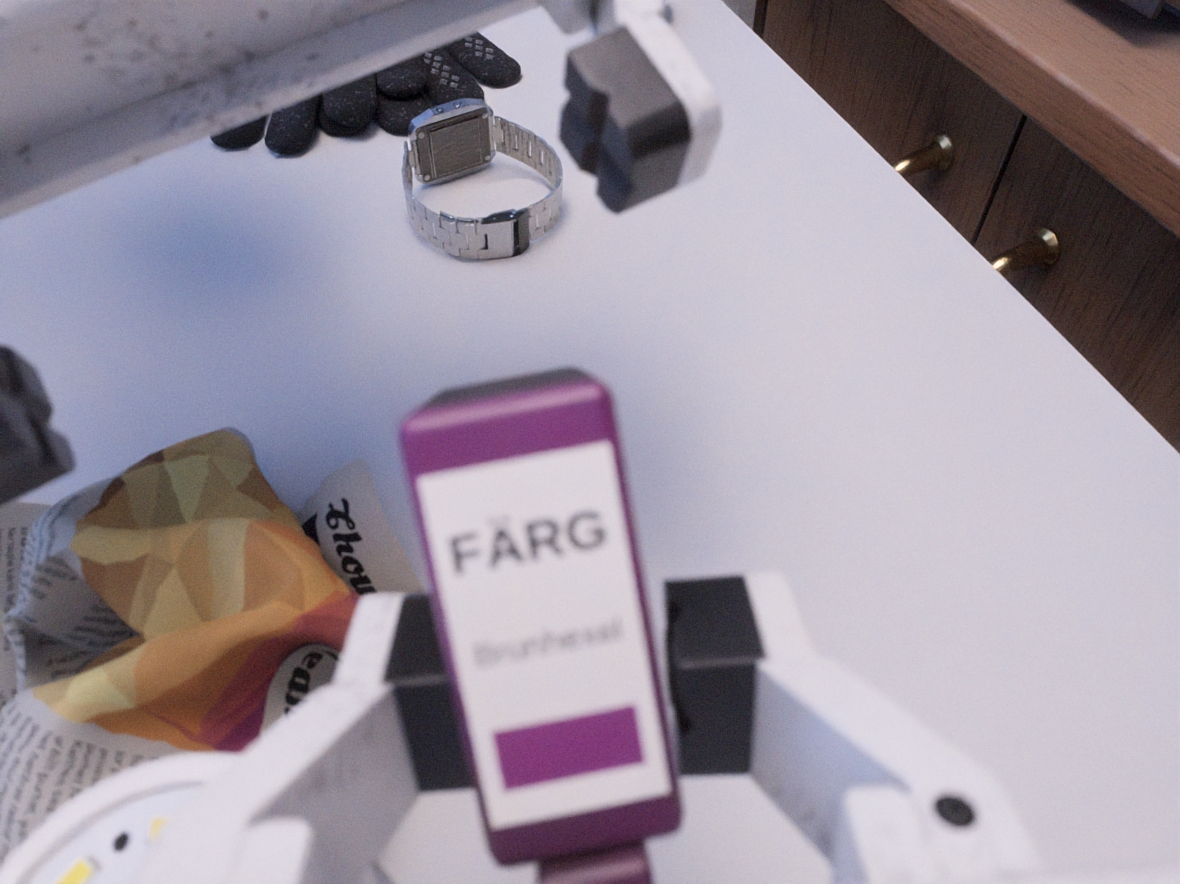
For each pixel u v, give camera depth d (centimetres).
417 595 10.1
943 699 22.4
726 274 33.4
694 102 10.8
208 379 30.6
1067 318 42.6
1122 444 27.5
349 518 23.7
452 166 37.0
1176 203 32.7
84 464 28.3
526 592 8.0
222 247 35.4
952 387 29.3
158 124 12.4
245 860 6.9
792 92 41.9
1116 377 40.6
